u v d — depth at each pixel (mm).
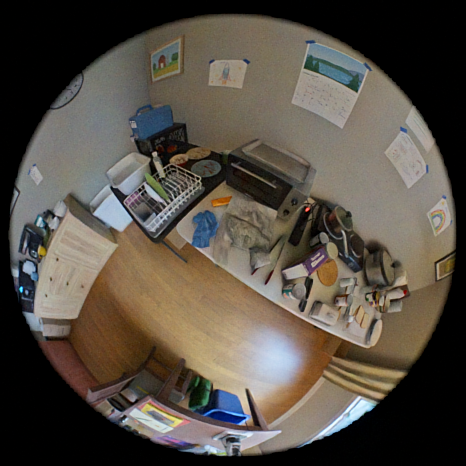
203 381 638
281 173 492
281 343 953
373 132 197
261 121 567
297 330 1018
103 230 1023
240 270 540
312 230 639
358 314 434
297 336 986
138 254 1202
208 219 619
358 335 375
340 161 466
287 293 455
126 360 607
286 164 531
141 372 380
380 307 391
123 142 821
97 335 624
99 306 826
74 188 550
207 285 1170
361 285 540
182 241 1303
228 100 520
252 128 641
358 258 541
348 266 559
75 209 555
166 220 633
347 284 489
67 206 432
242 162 518
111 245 1064
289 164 536
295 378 711
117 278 1040
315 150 526
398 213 315
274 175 484
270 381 717
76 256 607
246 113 562
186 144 849
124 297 971
